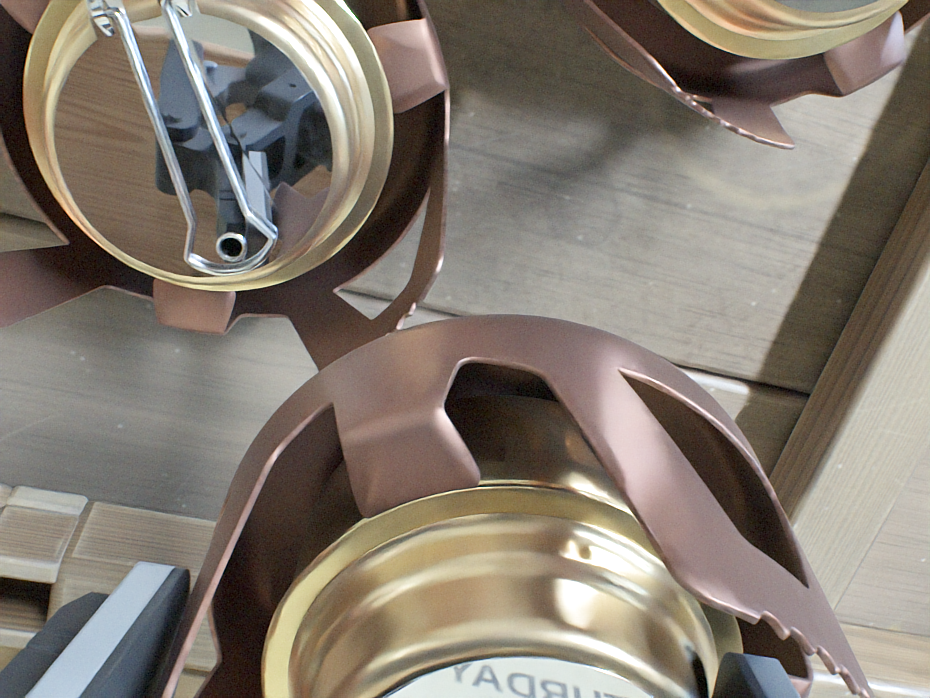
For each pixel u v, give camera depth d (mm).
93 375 251
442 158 206
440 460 126
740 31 192
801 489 265
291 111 171
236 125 171
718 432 163
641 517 103
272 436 142
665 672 118
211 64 166
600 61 229
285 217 180
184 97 168
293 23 173
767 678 125
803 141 244
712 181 246
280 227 181
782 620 98
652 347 267
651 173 244
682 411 162
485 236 246
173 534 262
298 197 178
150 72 165
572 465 137
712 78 231
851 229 257
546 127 235
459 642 114
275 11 170
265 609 177
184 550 257
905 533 309
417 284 183
